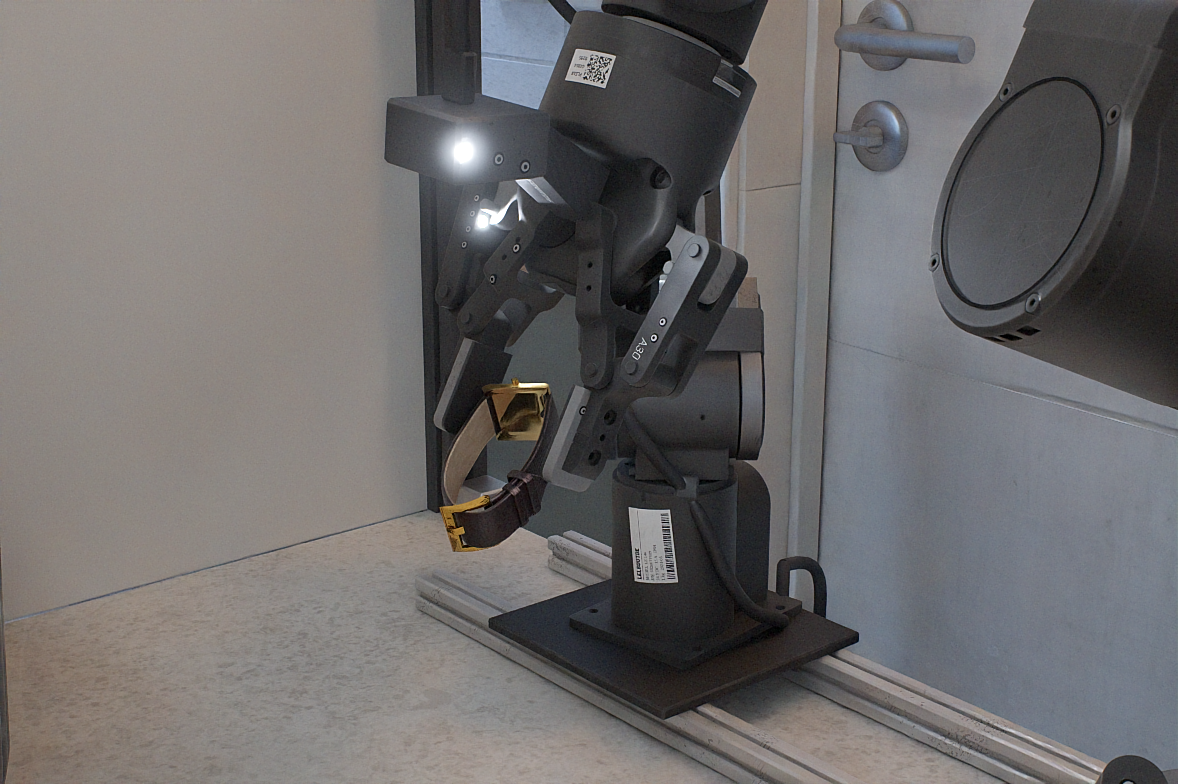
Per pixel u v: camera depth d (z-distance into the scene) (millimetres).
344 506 1099
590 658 863
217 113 982
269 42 993
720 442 847
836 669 869
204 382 1014
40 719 854
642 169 638
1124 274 324
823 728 849
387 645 939
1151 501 1211
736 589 862
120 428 986
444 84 606
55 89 918
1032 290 331
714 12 635
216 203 994
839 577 1476
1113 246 320
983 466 1327
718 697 833
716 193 893
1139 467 1214
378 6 1035
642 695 824
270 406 1047
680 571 860
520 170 600
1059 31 348
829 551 1480
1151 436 1201
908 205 1342
